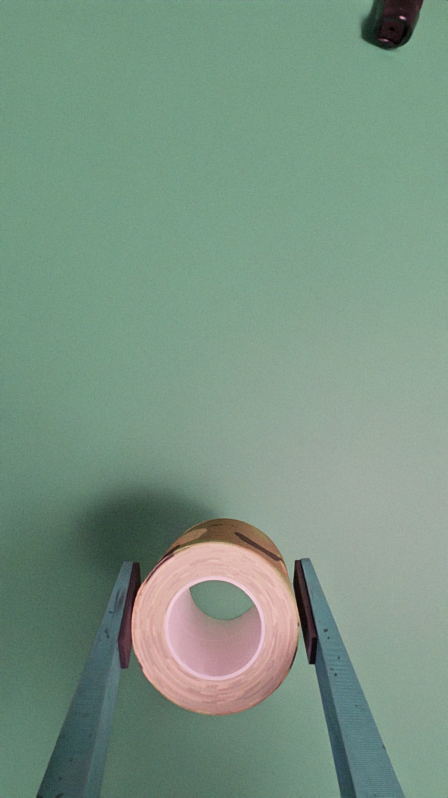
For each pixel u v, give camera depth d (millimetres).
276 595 153
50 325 273
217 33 289
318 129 286
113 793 255
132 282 276
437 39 293
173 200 280
